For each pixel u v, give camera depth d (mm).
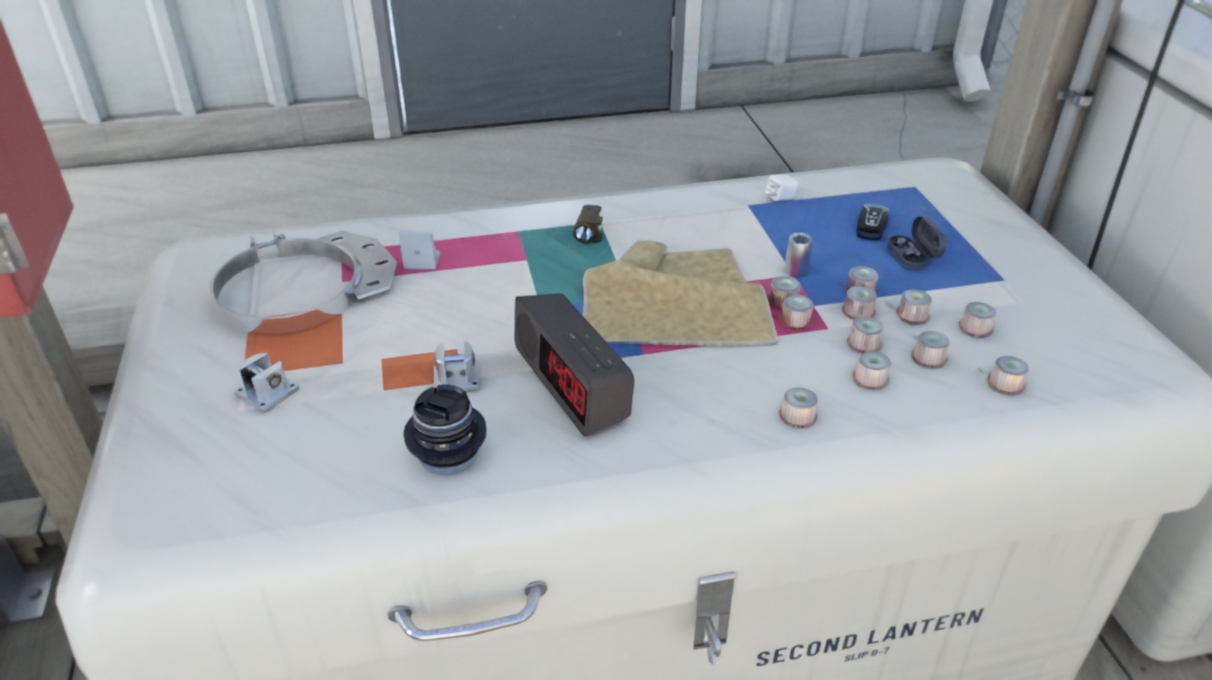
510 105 2908
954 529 1029
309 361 1077
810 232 1295
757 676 1169
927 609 1161
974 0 2944
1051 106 1381
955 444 987
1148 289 1339
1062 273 1224
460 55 2781
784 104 3083
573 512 917
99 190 2628
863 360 1038
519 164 2758
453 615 930
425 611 919
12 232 928
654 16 2838
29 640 1521
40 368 1279
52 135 2661
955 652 1240
